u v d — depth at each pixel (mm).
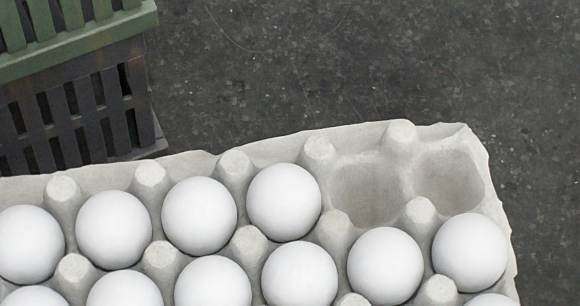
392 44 1525
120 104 1336
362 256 777
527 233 1434
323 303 776
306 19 1536
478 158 842
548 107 1497
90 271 778
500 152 1473
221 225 788
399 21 1538
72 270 776
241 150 809
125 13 1203
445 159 843
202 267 768
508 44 1529
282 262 771
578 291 1408
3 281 795
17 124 1474
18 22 1149
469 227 780
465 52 1523
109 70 1275
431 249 812
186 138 1471
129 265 800
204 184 790
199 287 763
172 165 844
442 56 1520
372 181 843
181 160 846
